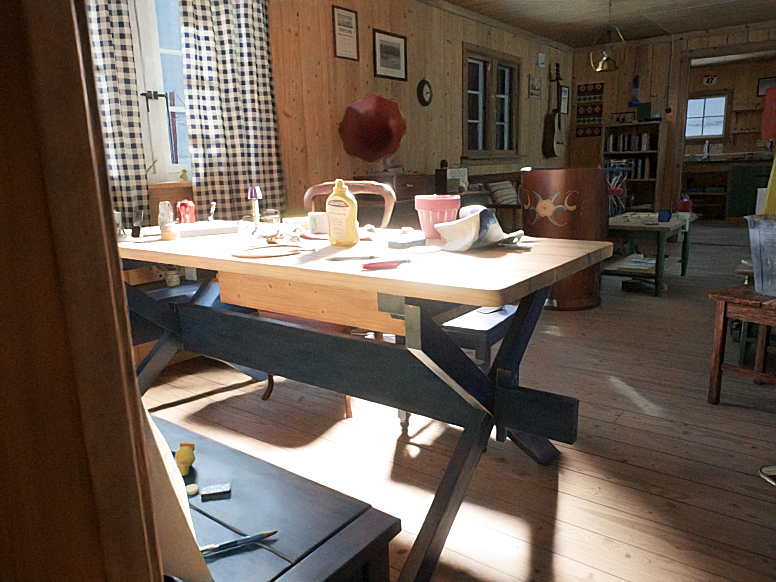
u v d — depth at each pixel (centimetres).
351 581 85.0
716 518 162.6
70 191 35.2
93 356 37.4
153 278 291.7
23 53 33.1
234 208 311.7
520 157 603.9
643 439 208.8
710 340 315.9
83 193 35.8
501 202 538.4
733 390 249.1
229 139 305.3
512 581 140.8
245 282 180.0
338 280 133.0
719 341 229.3
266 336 206.0
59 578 38.0
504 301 111.7
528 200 384.3
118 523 40.0
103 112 253.7
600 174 366.3
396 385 174.0
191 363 305.0
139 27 278.0
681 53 620.8
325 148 378.0
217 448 115.5
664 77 636.1
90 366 37.3
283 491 99.5
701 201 912.9
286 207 356.9
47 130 33.8
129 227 261.9
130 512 40.7
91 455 38.2
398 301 125.2
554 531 159.1
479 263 137.5
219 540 87.0
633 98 650.2
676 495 174.1
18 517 35.6
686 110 635.2
